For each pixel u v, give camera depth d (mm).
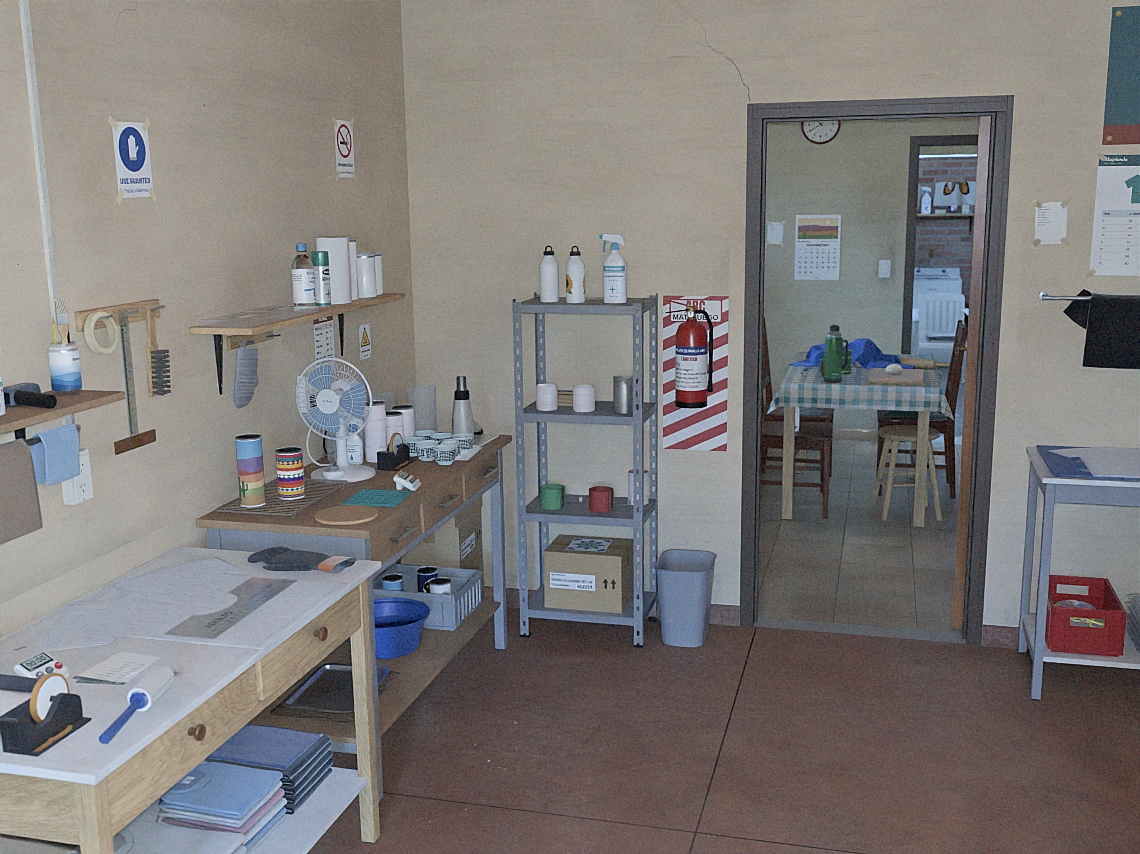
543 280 4492
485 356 4859
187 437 3335
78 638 2606
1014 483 4409
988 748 3729
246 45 3559
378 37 4469
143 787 2191
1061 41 4073
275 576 3021
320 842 3250
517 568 5012
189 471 3352
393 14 4594
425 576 4409
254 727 3231
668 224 4554
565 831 3287
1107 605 4247
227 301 3510
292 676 2746
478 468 4203
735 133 4421
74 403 2595
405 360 4842
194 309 3343
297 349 3943
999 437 4390
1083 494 3896
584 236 4650
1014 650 4503
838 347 6069
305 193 3956
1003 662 4393
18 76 2635
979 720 3924
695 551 4747
